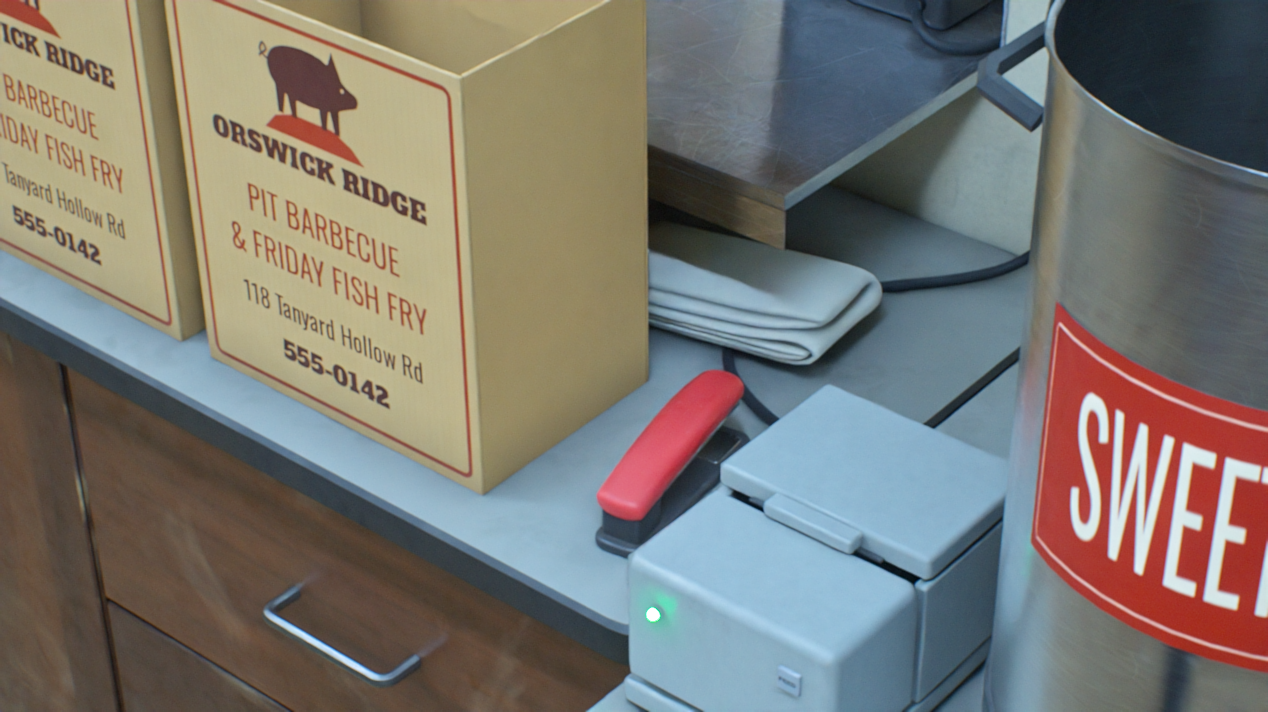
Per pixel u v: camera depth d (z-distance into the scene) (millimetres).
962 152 1763
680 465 1468
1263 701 963
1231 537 927
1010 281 1732
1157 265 892
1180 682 976
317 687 1732
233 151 1527
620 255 1544
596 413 1587
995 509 1303
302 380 1592
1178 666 973
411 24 1619
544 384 1527
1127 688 997
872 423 1367
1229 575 937
